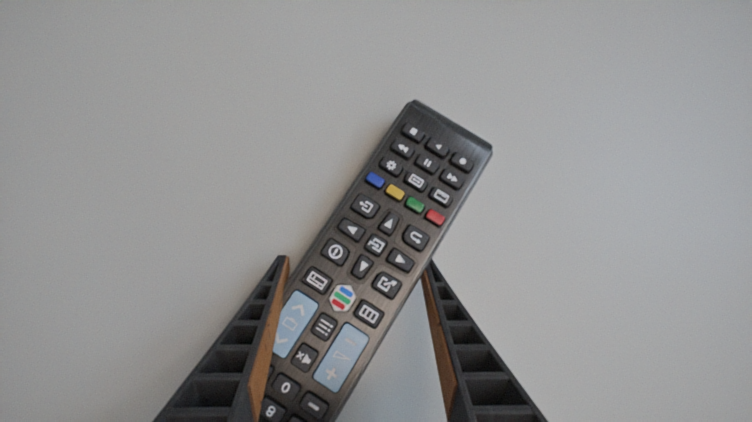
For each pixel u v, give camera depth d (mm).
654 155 211
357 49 214
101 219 188
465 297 190
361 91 209
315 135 203
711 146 214
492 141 207
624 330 191
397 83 211
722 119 217
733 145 215
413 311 187
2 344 175
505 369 122
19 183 189
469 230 197
